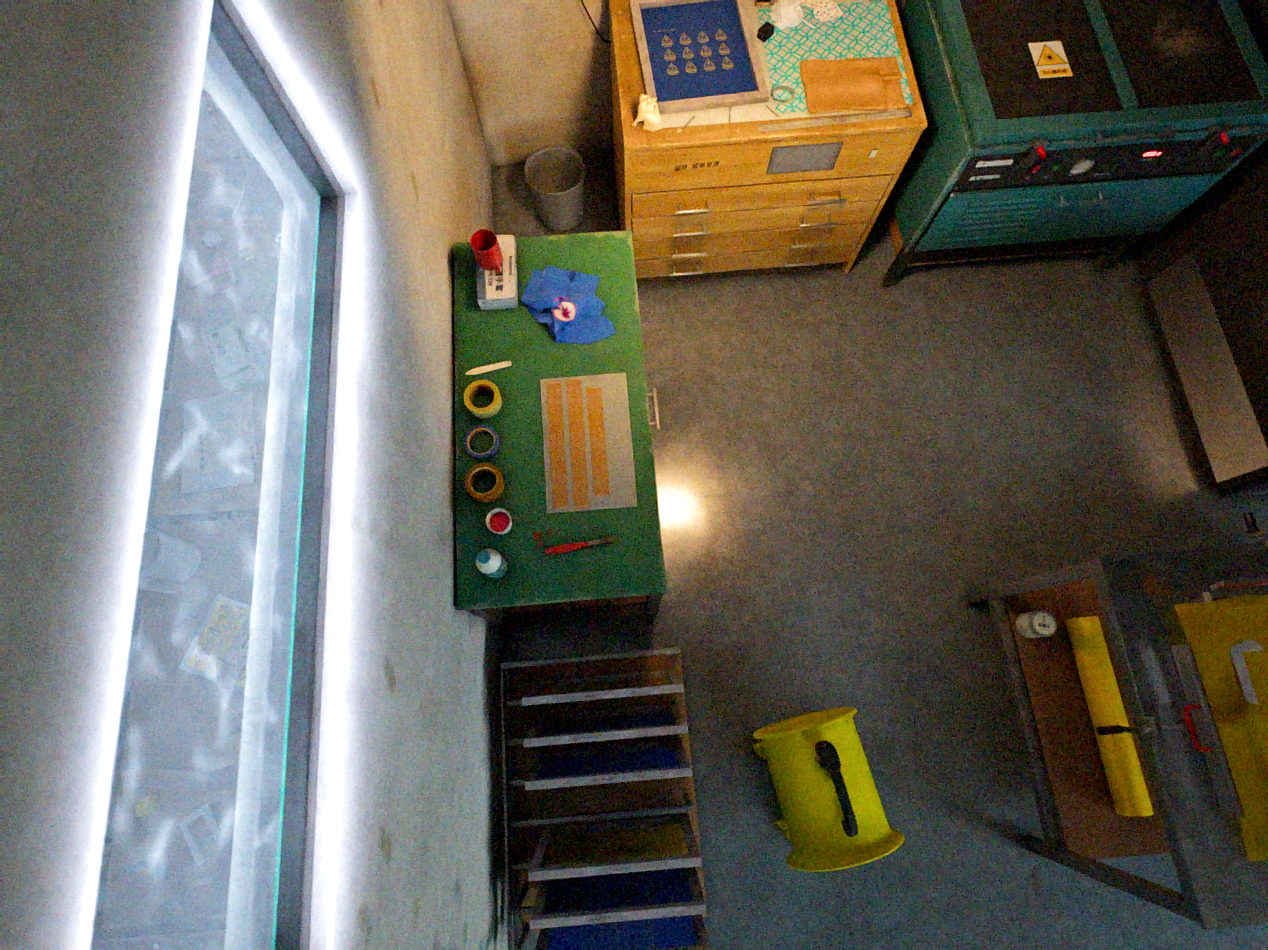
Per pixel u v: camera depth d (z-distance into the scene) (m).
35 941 0.528
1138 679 1.805
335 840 1.053
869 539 2.733
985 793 2.454
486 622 2.313
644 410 2.049
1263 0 2.430
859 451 2.843
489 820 2.117
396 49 1.768
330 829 1.045
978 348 2.976
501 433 2.033
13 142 0.567
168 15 0.796
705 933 1.998
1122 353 2.961
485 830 2.053
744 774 2.482
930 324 3.014
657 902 2.034
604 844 2.207
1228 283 2.615
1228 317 2.627
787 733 2.162
